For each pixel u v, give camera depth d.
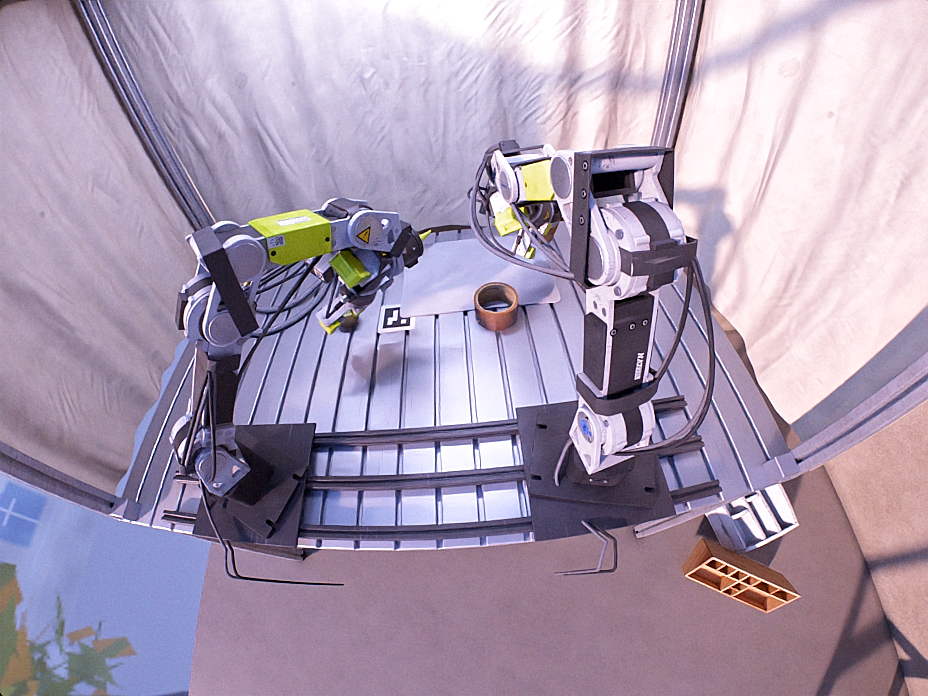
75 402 0.421
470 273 0.778
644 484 0.417
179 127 0.606
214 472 0.333
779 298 0.480
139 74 0.487
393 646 0.837
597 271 0.252
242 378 0.643
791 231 0.431
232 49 0.504
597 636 0.810
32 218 0.338
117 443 0.492
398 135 0.709
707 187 0.632
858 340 0.321
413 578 0.981
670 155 0.225
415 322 0.698
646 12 0.509
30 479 0.282
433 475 0.471
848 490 0.870
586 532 0.394
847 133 0.285
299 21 0.491
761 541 0.739
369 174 0.795
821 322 0.379
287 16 0.481
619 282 0.247
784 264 0.461
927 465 0.565
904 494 0.631
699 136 0.595
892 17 0.162
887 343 0.282
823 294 0.372
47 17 0.260
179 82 0.526
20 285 0.320
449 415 0.555
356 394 0.595
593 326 0.302
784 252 0.456
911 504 0.599
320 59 0.561
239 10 0.448
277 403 0.593
